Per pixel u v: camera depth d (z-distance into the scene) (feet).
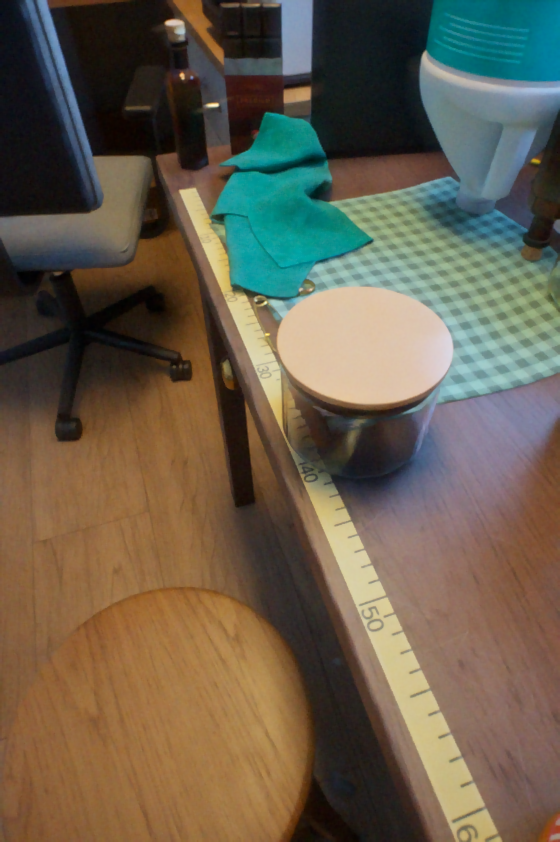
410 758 0.828
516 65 1.391
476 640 0.941
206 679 1.809
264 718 1.728
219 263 1.700
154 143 3.570
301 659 3.257
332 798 2.807
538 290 1.591
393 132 2.127
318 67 1.927
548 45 1.350
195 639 1.892
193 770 1.642
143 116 3.205
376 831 2.717
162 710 1.751
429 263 1.688
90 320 4.758
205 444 4.338
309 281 1.616
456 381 1.349
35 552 3.734
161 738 1.700
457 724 0.857
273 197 1.809
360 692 0.953
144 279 5.819
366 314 1.115
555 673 0.905
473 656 0.924
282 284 1.595
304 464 1.189
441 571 1.025
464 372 1.370
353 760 2.916
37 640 3.346
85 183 3.027
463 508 1.114
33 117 2.656
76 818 1.566
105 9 5.642
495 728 0.853
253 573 3.618
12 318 5.406
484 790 0.800
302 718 1.723
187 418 4.520
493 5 1.332
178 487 4.072
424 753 0.831
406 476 1.167
